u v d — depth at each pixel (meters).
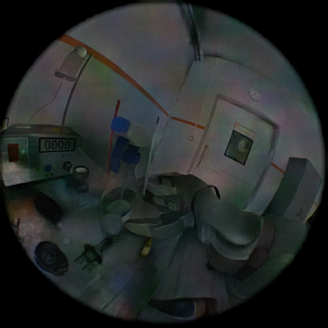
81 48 0.103
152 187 1.873
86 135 0.550
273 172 0.952
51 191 0.148
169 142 1.653
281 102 0.660
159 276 0.097
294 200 0.439
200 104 1.367
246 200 1.285
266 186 1.024
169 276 0.492
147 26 0.273
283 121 0.733
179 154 1.607
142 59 0.546
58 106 0.281
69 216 0.133
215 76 1.155
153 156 1.754
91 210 0.184
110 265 0.090
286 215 0.491
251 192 1.241
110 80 0.477
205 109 1.348
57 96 0.244
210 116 1.331
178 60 0.920
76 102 0.371
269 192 0.992
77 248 0.086
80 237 0.109
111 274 0.074
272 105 0.792
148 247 0.123
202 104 1.354
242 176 1.309
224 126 1.359
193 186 0.120
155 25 0.294
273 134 0.958
